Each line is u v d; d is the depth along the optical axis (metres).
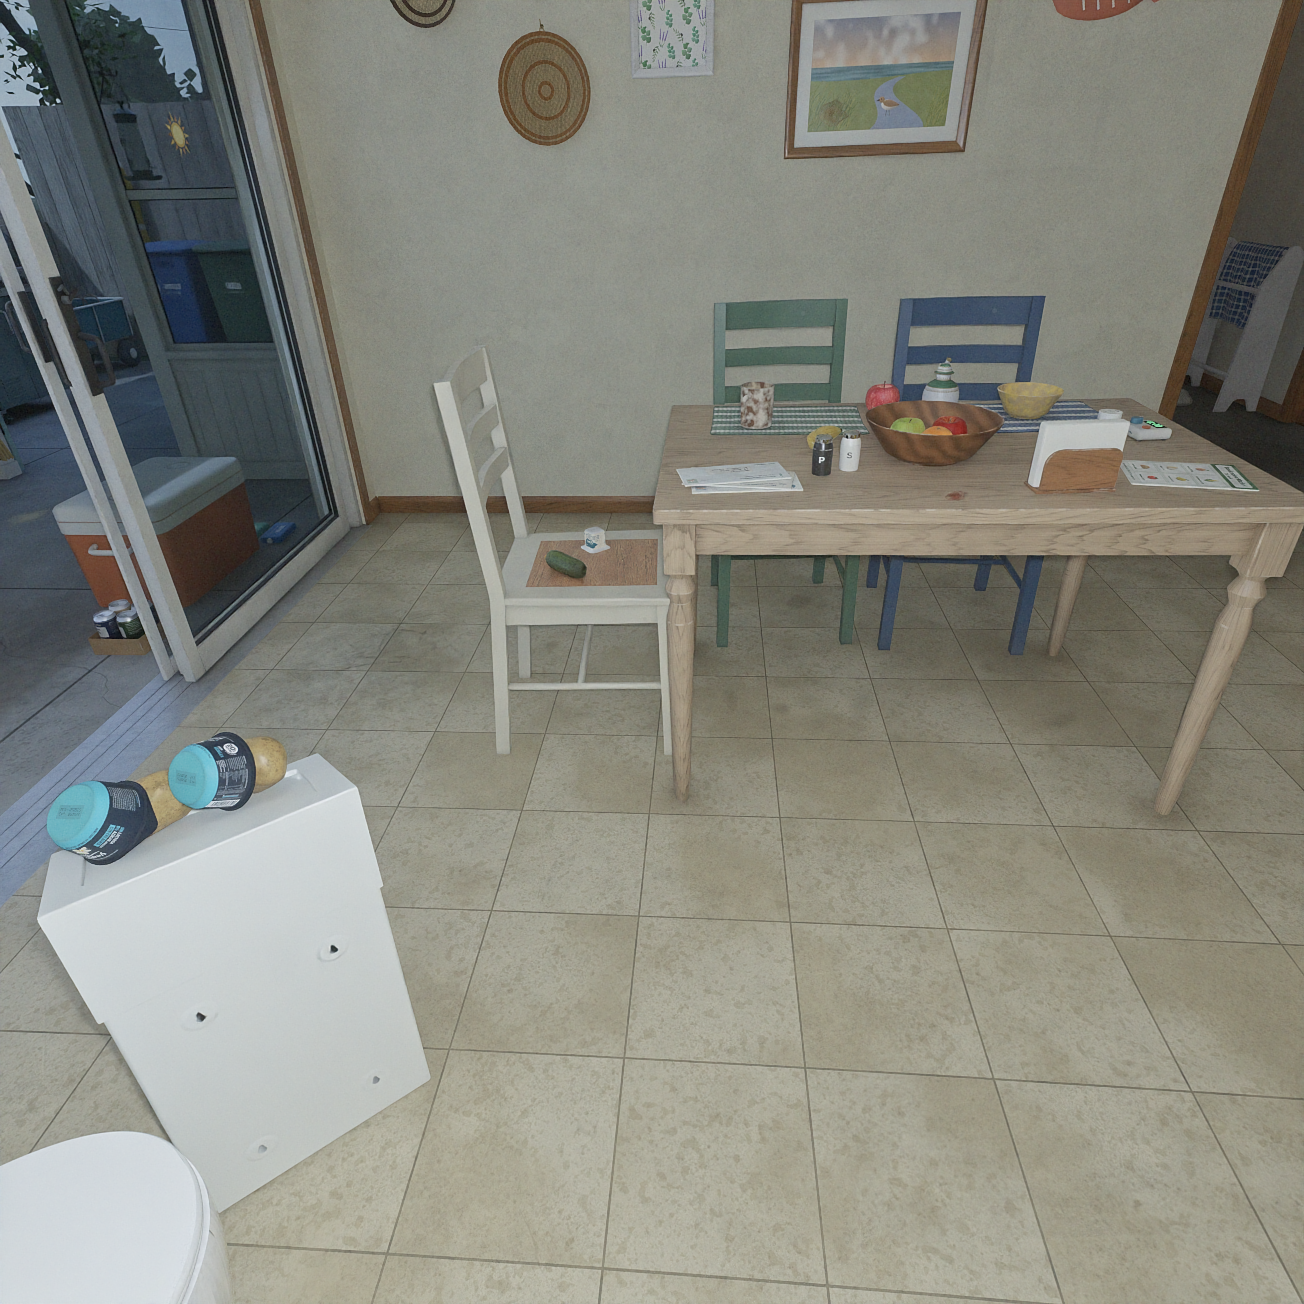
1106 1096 1.317
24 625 2.841
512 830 1.882
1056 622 2.412
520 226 3.076
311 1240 1.173
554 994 1.504
